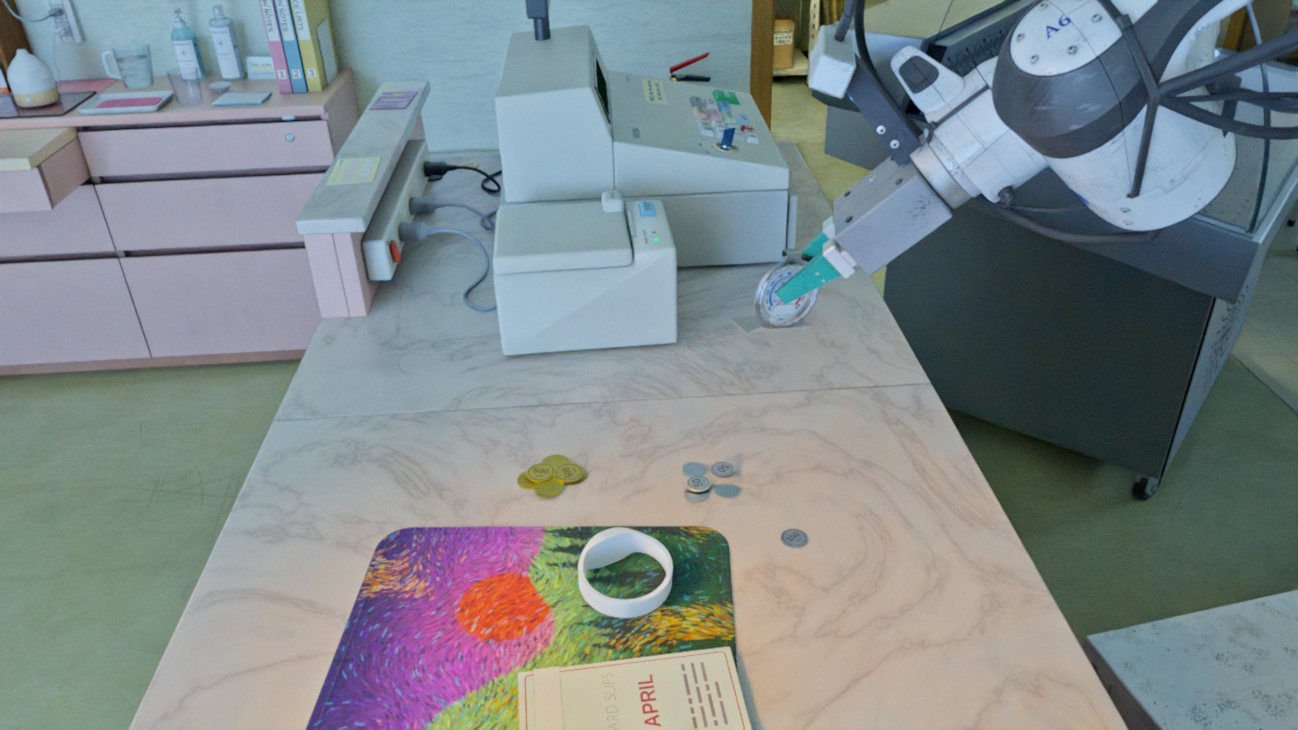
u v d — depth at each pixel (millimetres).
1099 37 536
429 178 1540
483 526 833
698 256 1229
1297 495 2244
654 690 670
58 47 2737
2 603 2075
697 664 688
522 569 785
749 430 940
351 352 1091
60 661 1932
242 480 2413
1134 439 2138
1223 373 2688
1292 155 2008
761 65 2860
